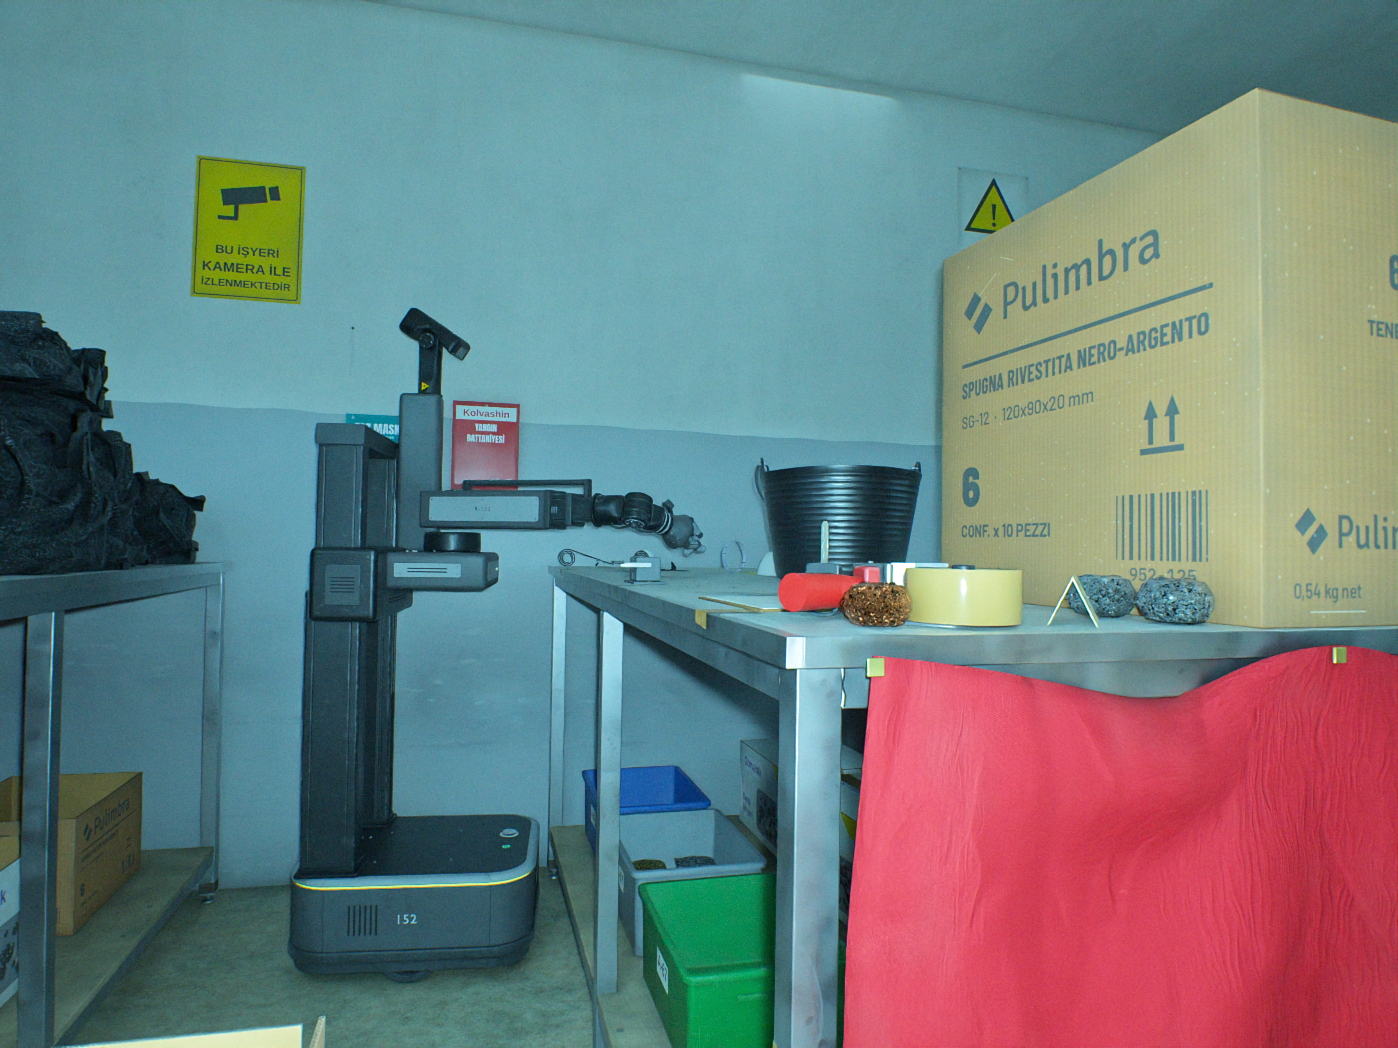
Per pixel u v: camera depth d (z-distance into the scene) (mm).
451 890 1971
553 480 2138
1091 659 733
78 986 1615
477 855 2113
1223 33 2715
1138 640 746
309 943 1932
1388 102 3095
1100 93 3102
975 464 1250
